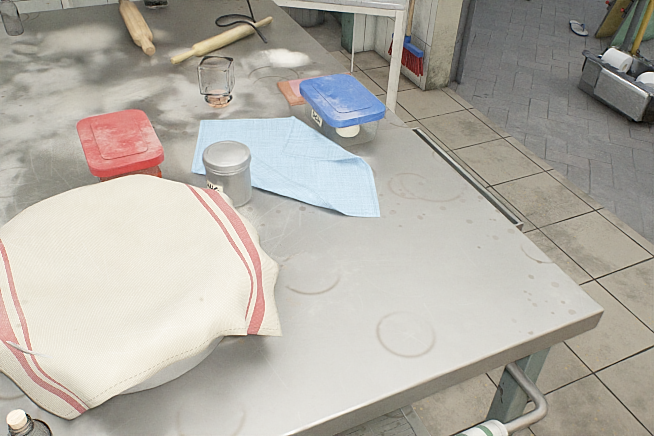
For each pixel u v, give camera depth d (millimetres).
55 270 669
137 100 1189
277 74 1304
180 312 601
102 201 759
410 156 1063
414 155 1066
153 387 646
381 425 1345
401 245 872
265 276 688
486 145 2733
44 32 1439
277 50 1404
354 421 671
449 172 1027
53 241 694
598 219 2327
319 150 1054
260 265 681
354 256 850
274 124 1130
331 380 683
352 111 1046
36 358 565
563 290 811
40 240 687
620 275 2080
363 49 3510
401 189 983
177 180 979
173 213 751
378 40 3459
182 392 663
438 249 868
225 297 620
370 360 707
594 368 1761
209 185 911
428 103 3035
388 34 3338
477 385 1698
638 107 2846
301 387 674
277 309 704
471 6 2973
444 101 3058
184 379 677
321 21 3818
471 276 826
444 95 3111
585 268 2102
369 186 984
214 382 675
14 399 649
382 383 682
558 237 2231
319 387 675
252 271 663
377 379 686
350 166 1028
